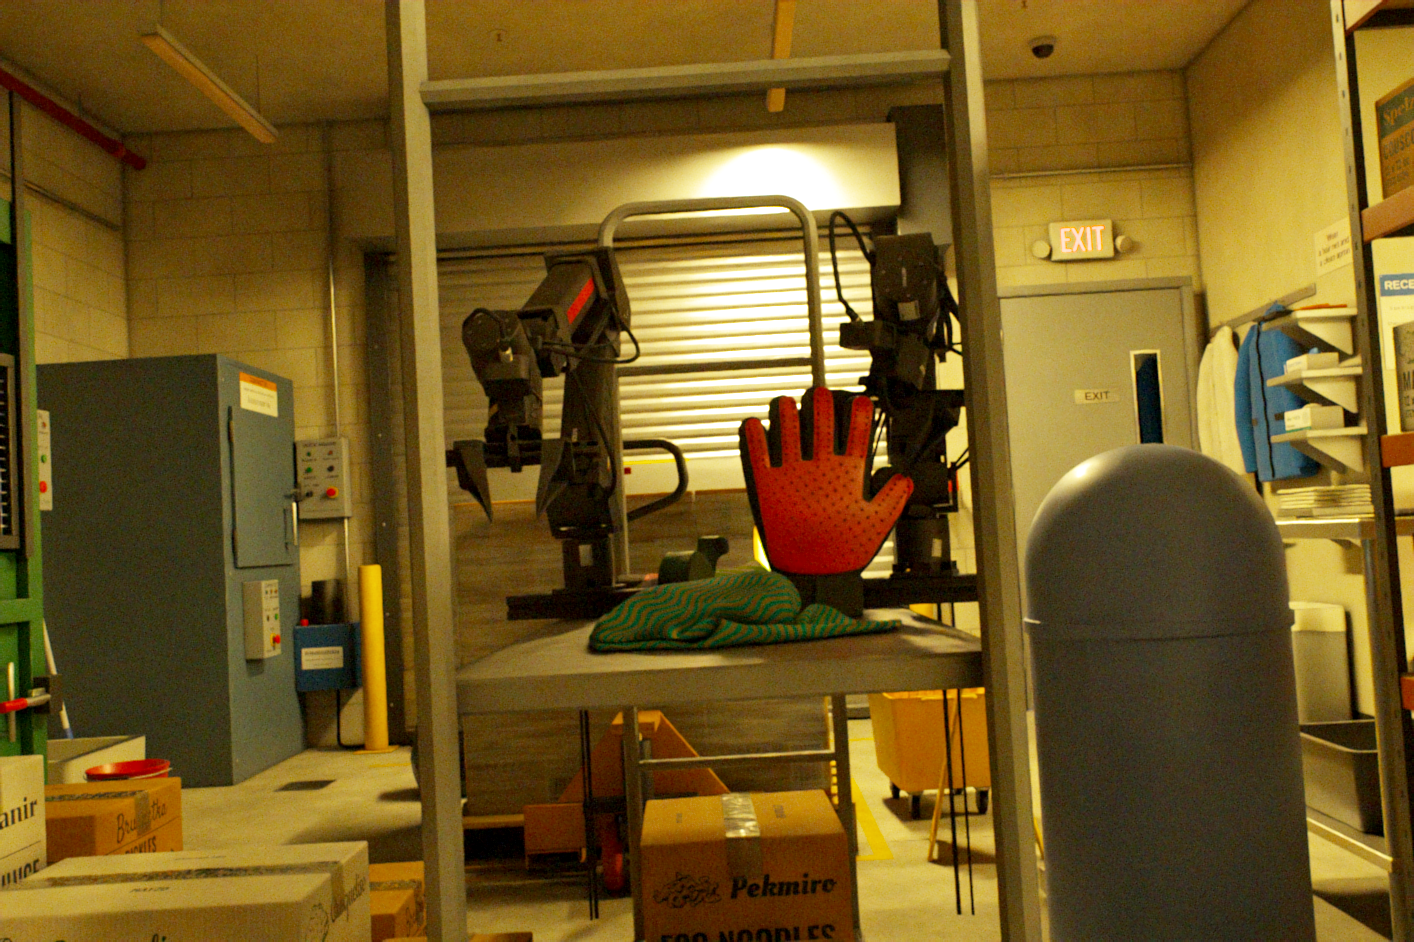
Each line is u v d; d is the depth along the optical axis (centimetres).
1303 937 216.2
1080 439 637.1
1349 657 516.0
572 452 129.3
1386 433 250.9
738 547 387.8
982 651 84.9
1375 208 243.7
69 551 552.1
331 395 655.5
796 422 128.4
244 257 659.9
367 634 619.7
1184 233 652.2
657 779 363.1
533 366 133.7
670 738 363.6
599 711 386.1
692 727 385.3
